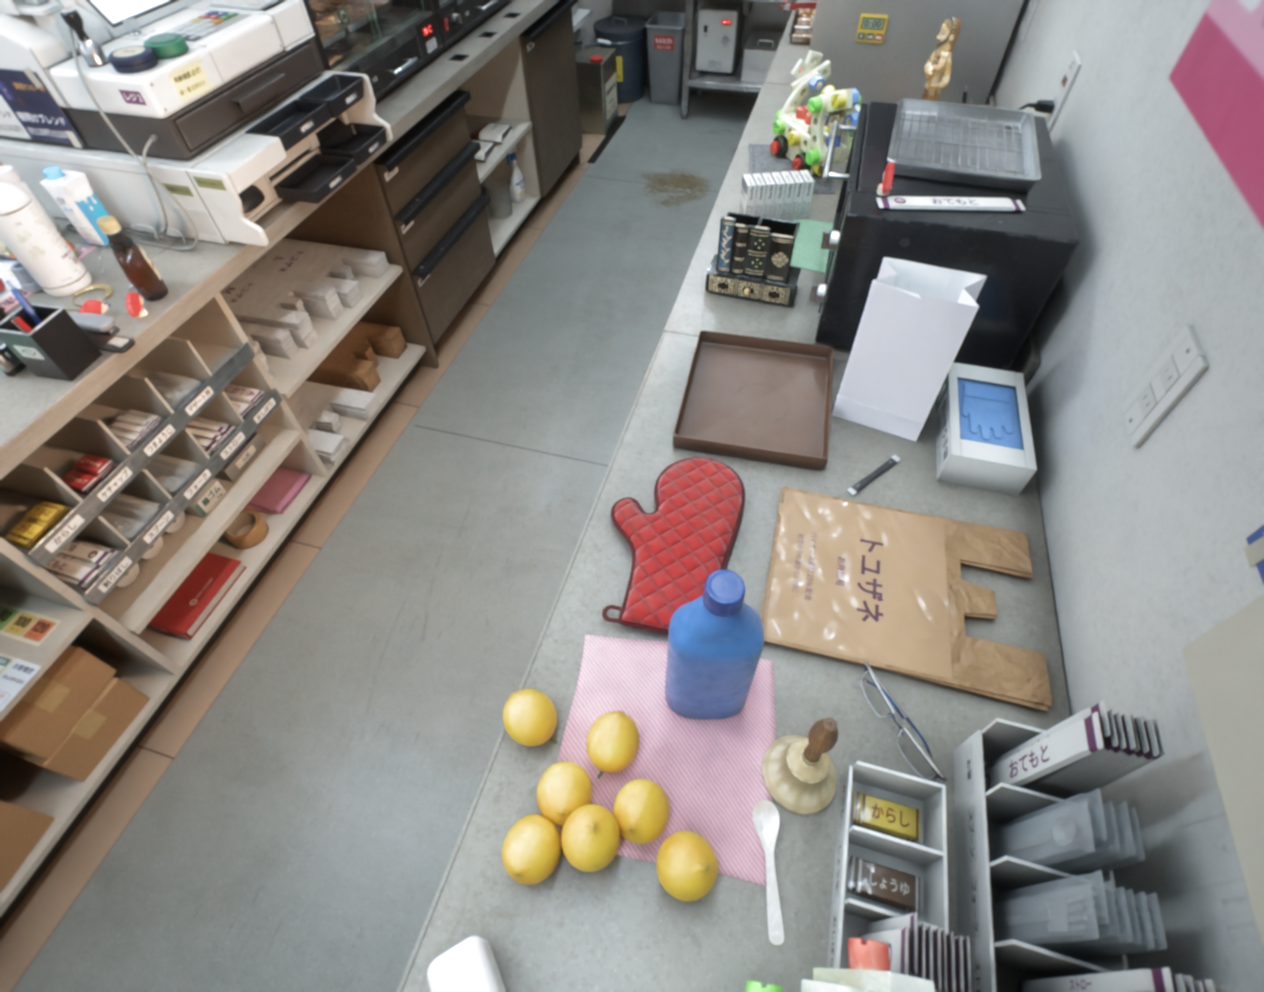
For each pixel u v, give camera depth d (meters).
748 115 3.693
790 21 2.335
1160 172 0.801
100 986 1.224
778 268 1.204
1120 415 0.777
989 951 0.551
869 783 0.692
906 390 0.963
